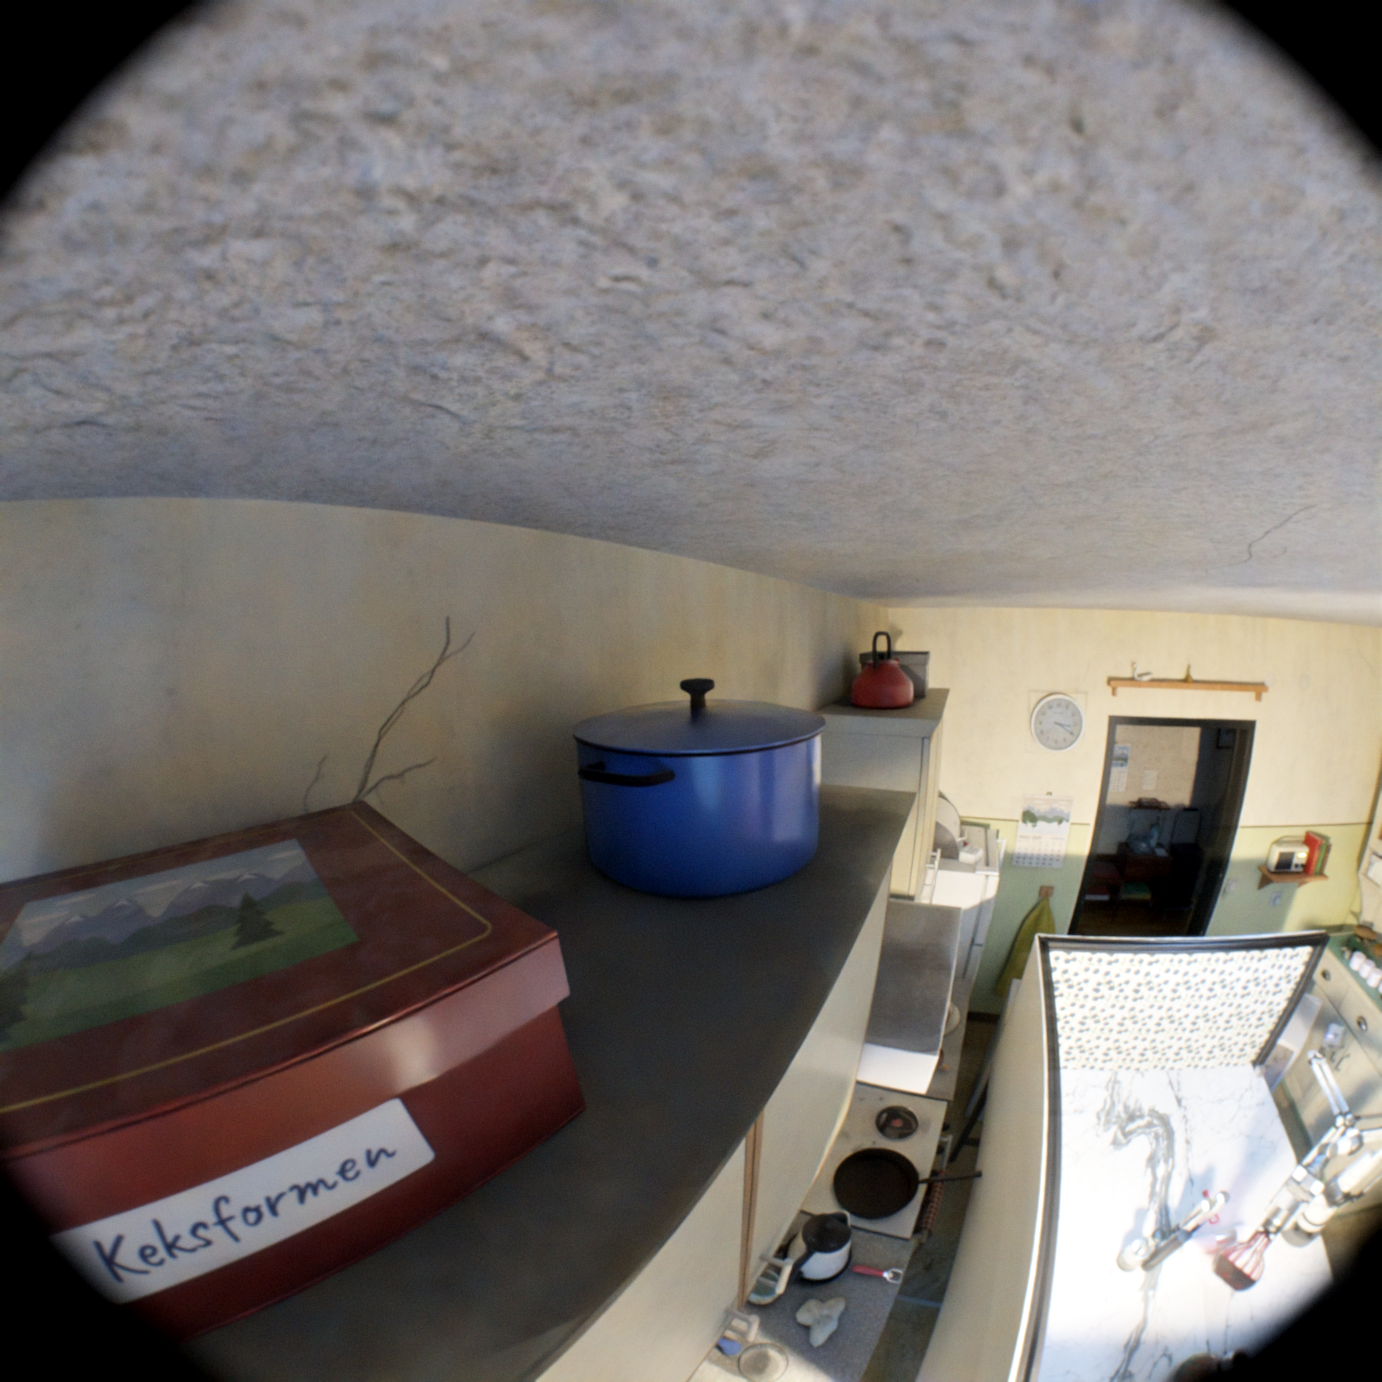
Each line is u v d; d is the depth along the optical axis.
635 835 0.375
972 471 0.309
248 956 0.103
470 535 0.421
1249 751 1.421
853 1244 0.657
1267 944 0.727
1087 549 0.541
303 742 0.289
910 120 0.052
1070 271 0.089
